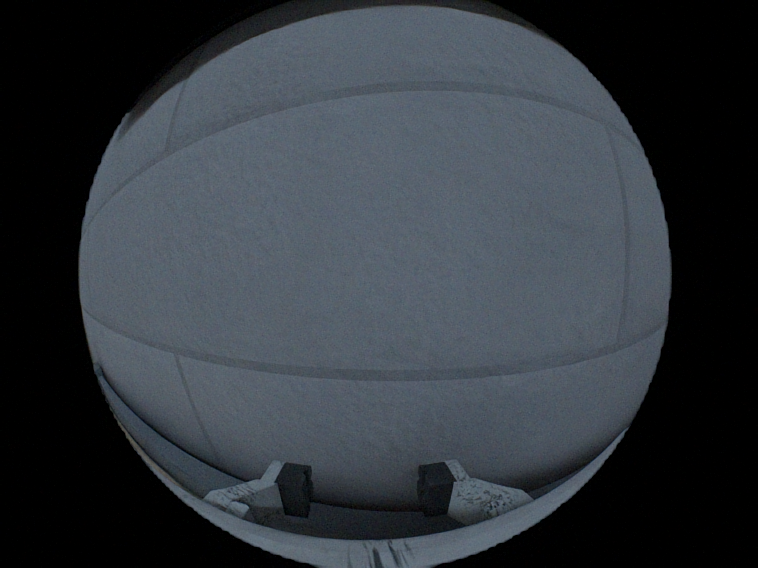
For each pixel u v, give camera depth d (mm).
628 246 68
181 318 98
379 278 83
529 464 85
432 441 89
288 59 75
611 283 71
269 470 62
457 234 78
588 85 57
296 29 72
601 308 73
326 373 92
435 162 76
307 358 91
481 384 84
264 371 96
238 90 80
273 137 81
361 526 74
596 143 64
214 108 82
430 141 75
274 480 57
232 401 100
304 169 81
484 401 83
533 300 77
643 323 68
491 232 76
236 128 83
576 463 82
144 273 99
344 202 81
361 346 87
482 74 68
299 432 97
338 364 90
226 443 107
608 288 71
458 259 79
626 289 71
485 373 84
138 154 92
